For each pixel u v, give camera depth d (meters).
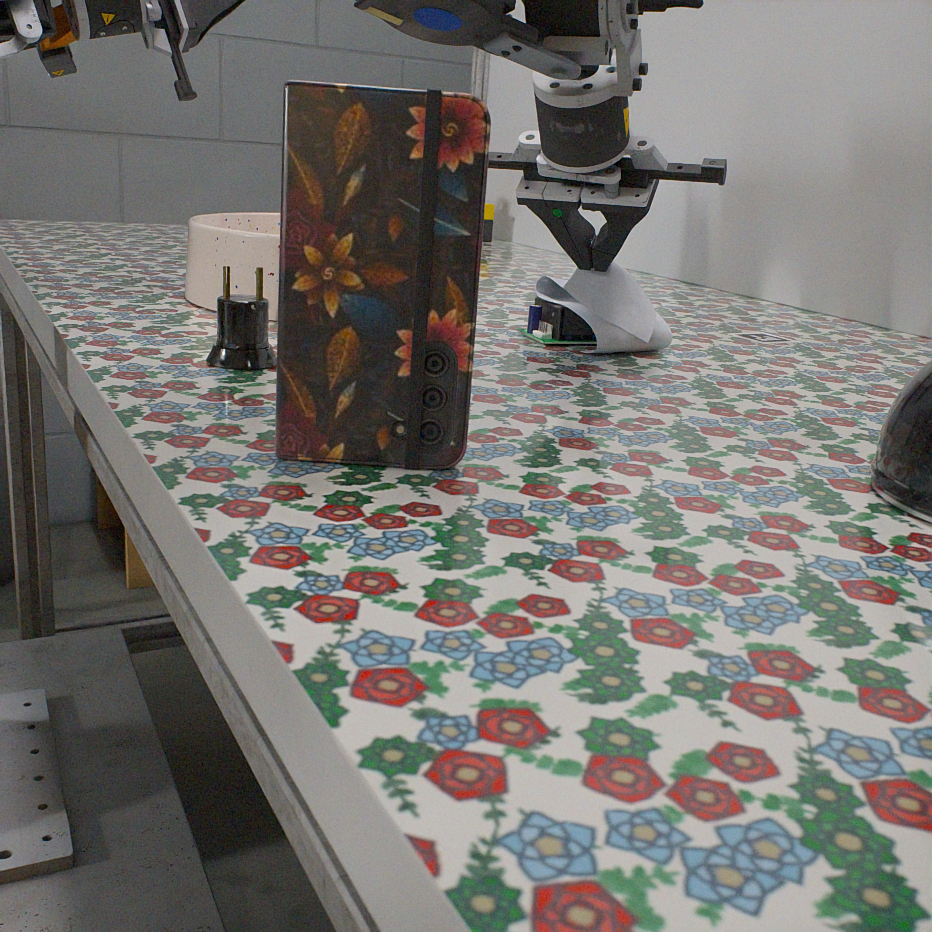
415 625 0.295
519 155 0.663
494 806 0.216
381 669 0.269
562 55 0.564
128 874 0.652
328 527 0.363
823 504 0.429
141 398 0.513
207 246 0.762
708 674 0.279
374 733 0.240
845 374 0.709
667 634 0.301
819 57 0.979
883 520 0.414
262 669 0.290
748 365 0.715
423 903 0.199
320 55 2.379
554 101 0.595
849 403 0.621
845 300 0.975
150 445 0.440
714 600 0.327
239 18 2.271
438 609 0.306
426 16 0.525
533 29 0.535
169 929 0.610
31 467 1.370
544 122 0.615
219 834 1.406
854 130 0.950
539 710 0.255
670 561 0.356
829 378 0.691
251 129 2.356
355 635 0.286
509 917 0.186
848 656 0.296
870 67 0.929
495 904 0.188
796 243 1.023
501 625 0.299
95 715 0.823
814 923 0.190
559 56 0.553
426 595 0.315
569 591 0.325
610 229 0.677
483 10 0.507
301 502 0.386
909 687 0.280
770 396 0.623
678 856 0.205
